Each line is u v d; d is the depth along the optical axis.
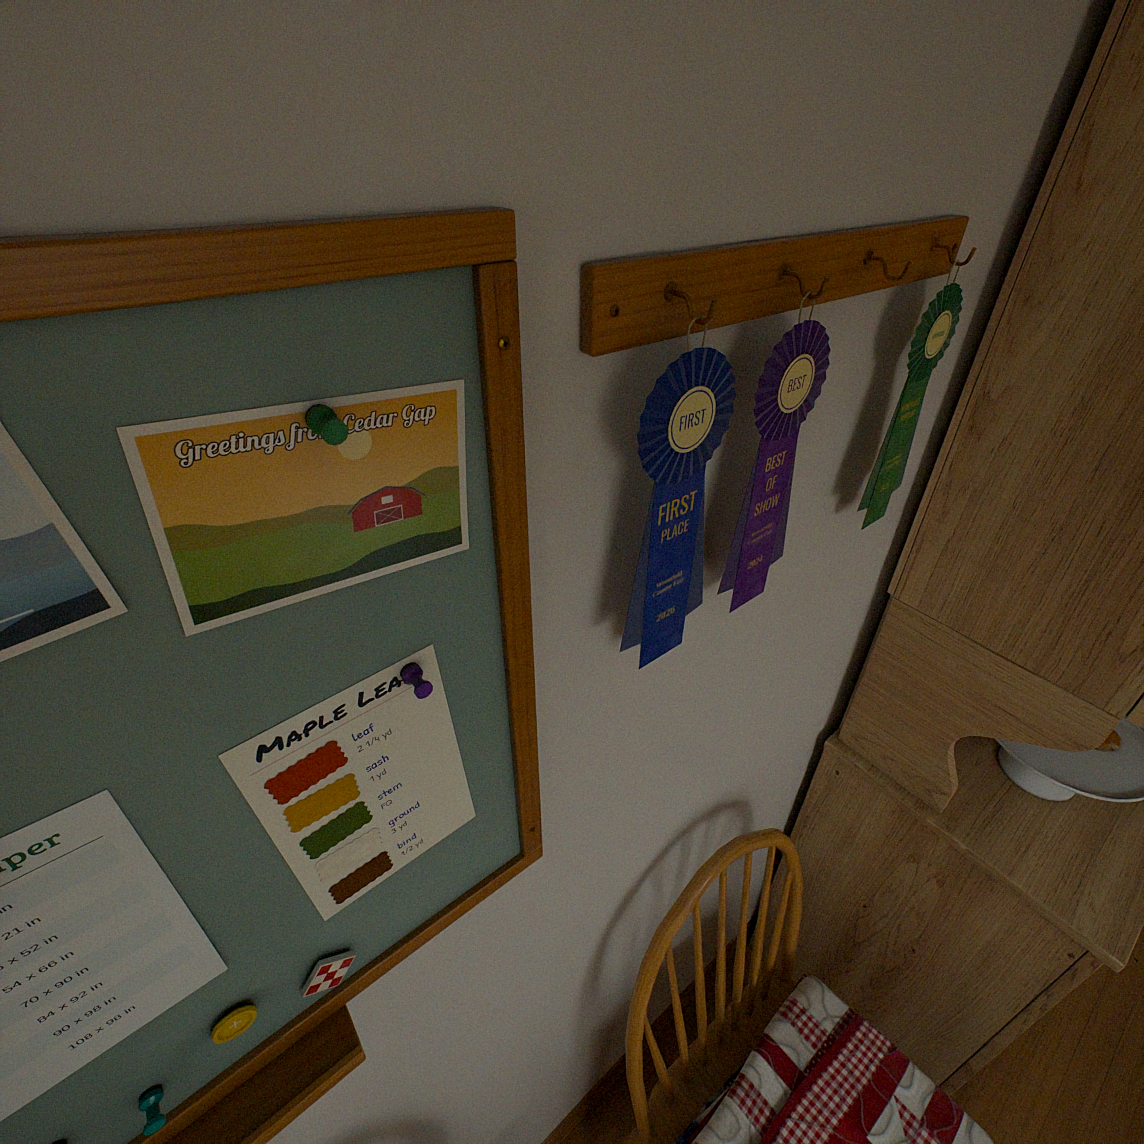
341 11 0.219
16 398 0.204
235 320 0.233
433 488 0.325
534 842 0.568
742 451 0.518
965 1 0.436
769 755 0.976
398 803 0.426
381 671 0.361
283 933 0.412
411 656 0.371
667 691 0.635
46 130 0.187
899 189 0.491
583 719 0.553
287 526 0.283
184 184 0.213
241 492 0.263
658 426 0.370
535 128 0.282
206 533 0.261
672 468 0.397
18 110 0.182
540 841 0.574
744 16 0.325
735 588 0.537
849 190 0.450
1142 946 1.575
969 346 0.735
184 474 0.246
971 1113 1.302
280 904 0.398
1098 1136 1.279
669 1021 1.412
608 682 0.551
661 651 0.503
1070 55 0.567
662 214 0.351
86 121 0.192
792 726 0.984
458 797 0.468
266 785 0.344
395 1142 0.725
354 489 0.297
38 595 0.232
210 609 0.277
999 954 0.955
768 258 0.406
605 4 0.276
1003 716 0.826
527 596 0.404
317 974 0.443
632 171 0.325
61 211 0.197
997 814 0.967
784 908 0.998
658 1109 0.961
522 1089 0.955
